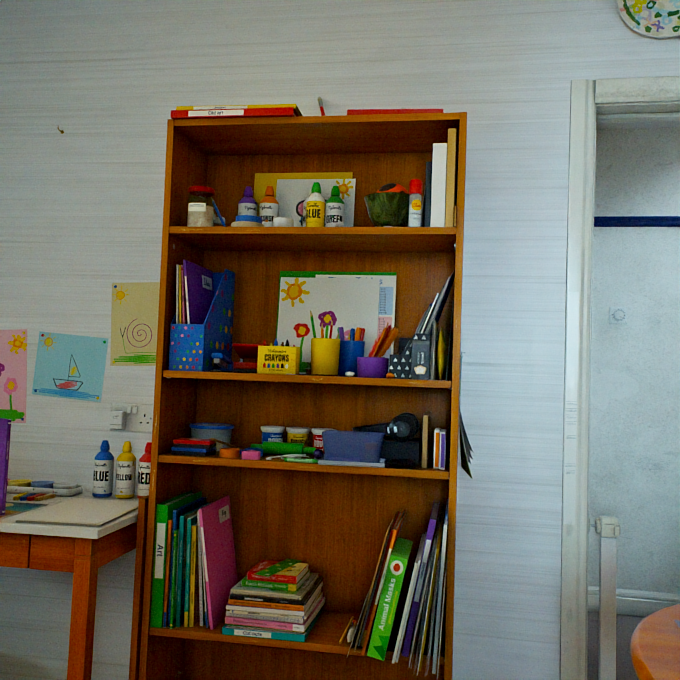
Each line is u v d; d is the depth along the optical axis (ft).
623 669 9.447
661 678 3.014
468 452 6.155
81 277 7.606
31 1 7.888
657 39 6.773
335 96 7.259
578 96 6.801
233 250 7.272
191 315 6.547
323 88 7.285
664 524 11.710
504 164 6.940
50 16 7.840
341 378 6.137
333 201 6.871
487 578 6.744
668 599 11.588
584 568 6.572
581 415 6.650
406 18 7.184
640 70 6.782
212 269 7.311
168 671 6.753
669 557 11.670
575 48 6.893
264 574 6.323
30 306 7.683
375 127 6.361
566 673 6.524
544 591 6.654
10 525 5.800
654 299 11.933
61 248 7.663
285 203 7.190
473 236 6.949
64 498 6.958
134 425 7.381
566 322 6.700
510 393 6.806
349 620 6.642
